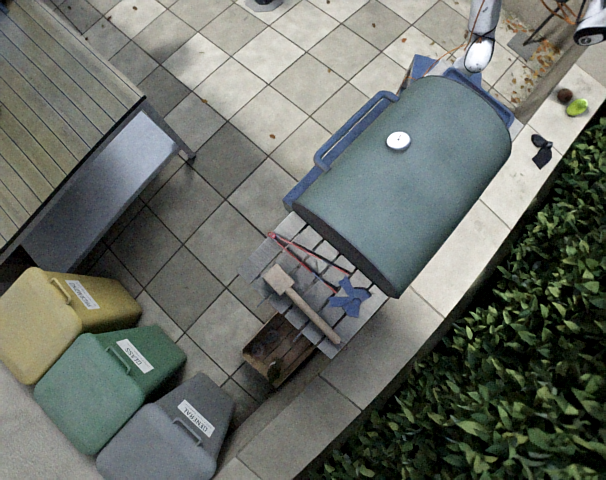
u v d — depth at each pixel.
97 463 0.999
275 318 1.686
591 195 1.173
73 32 1.165
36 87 1.129
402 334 1.148
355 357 1.137
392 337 1.147
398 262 0.667
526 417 0.681
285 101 1.865
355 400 1.114
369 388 1.120
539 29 1.781
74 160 1.083
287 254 0.864
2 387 1.049
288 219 0.877
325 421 1.102
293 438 1.092
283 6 1.975
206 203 1.779
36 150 1.090
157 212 1.771
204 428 1.174
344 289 0.848
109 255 1.736
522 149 1.250
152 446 1.002
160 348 1.474
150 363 1.281
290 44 1.927
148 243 1.747
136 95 1.119
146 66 1.913
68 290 1.194
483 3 0.877
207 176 1.800
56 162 1.083
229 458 1.222
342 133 0.776
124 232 1.755
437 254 1.188
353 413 1.106
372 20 1.958
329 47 1.923
